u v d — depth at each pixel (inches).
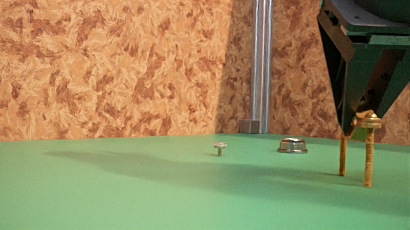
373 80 17.42
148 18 34.10
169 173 18.45
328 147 30.63
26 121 28.28
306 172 19.77
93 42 31.19
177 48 36.01
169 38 35.46
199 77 37.61
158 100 35.00
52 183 15.35
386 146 32.35
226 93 39.69
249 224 11.32
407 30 14.88
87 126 31.14
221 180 17.30
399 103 34.00
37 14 28.46
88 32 30.90
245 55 41.08
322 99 38.30
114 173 17.91
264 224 11.35
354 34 14.84
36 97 28.66
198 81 37.56
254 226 11.15
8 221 10.54
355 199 14.46
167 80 35.49
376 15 14.96
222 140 33.32
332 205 13.58
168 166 20.26
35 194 13.56
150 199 13.70
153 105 34.71
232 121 40.30
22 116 28.10
